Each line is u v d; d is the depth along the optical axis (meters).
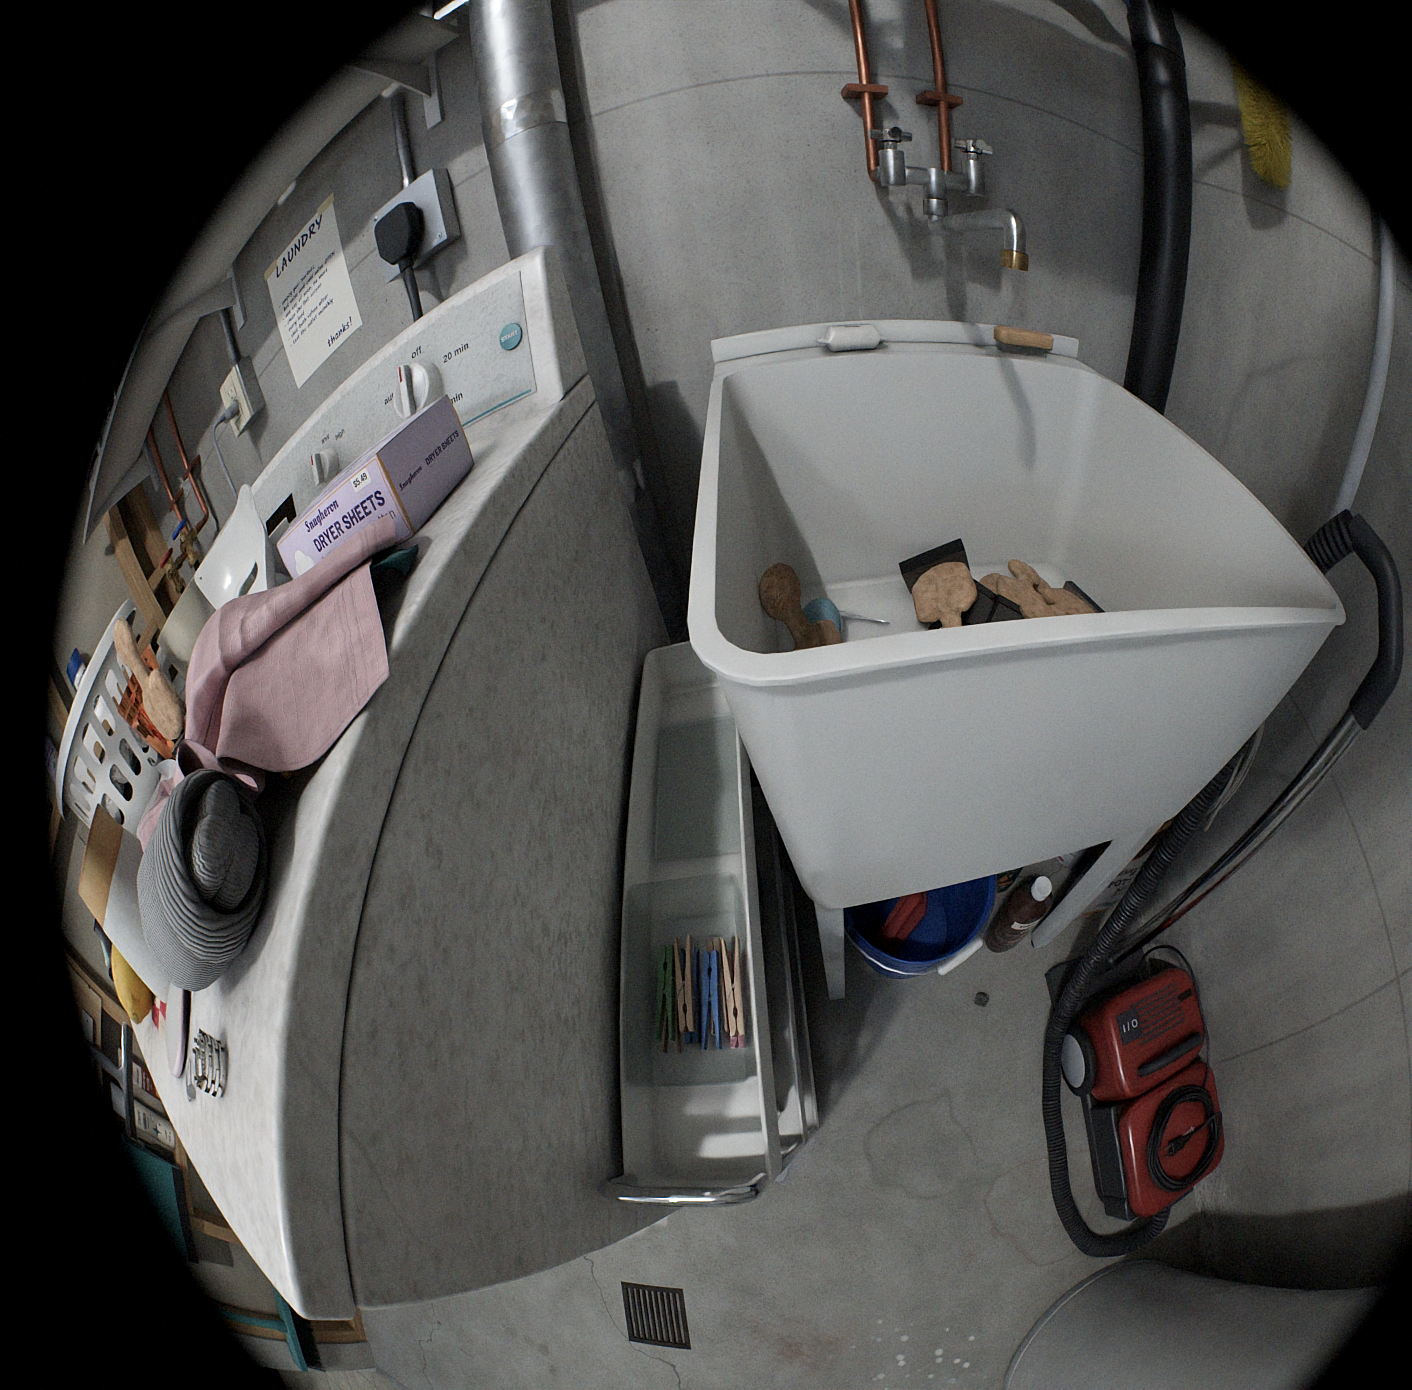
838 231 0.415
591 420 0.390
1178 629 0.191
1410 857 0.185
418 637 0.166
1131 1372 0.196
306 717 0.121
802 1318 0.563
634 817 0.409
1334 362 0.158
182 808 0.052
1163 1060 0.539
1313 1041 0.325
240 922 0.071
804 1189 0.715
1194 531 0.384
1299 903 0.408
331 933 0.099
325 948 0.095
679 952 0.376
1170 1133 0.500
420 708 0.167
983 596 0.601
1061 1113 0.715
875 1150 0.743
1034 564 0.709
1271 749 0.476
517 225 0.275
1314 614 0.191
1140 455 0.441
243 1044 0.059
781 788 0.284
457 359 0.278
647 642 0.549
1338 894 0.324
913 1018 0.873
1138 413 0.419
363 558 0.160
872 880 0.417
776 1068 0.566
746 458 0.552
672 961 0.369
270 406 0.298
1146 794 0.379
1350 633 0.284
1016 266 0.247
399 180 0.175
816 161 0.336
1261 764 0.501
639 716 0.460
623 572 0.478
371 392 0.264
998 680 0.220
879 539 0.668
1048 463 0.583
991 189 0.349
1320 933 0.354
